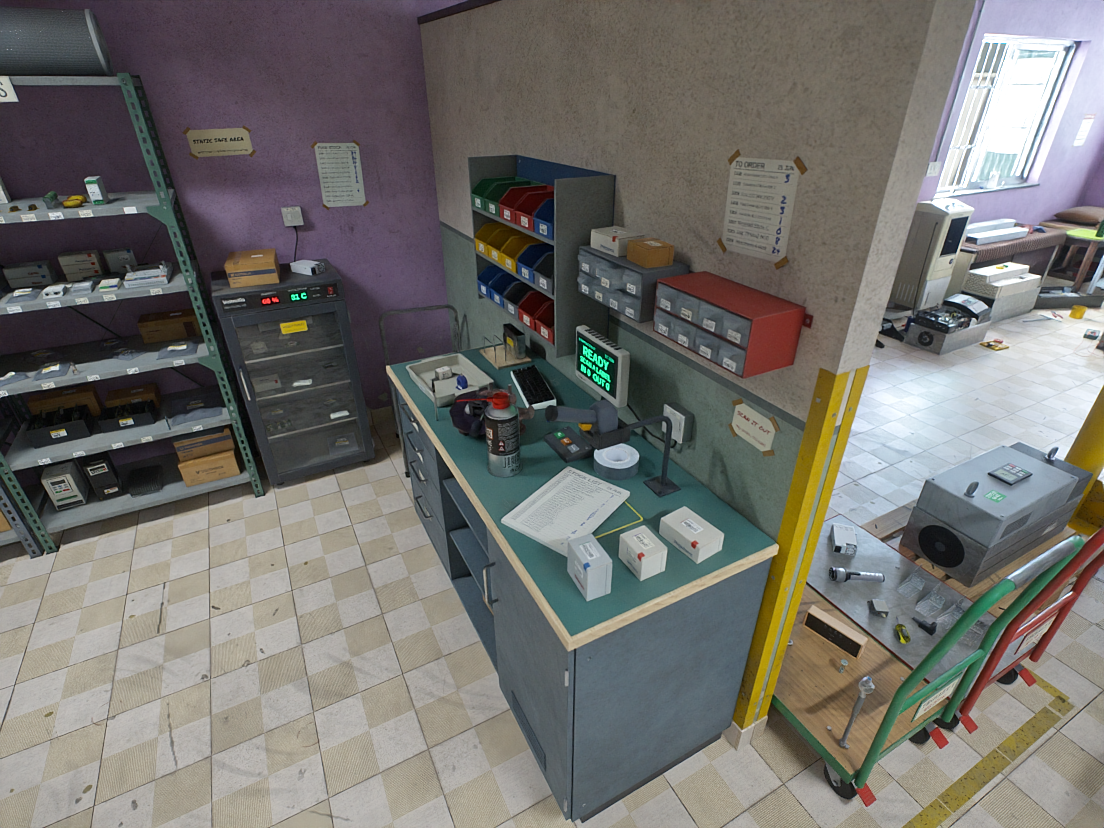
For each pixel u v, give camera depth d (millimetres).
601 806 1643
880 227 1026
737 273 1337
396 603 2334
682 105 1366
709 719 1688
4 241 2409
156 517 2809
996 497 2157
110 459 2740
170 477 2878
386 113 2871
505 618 1599
